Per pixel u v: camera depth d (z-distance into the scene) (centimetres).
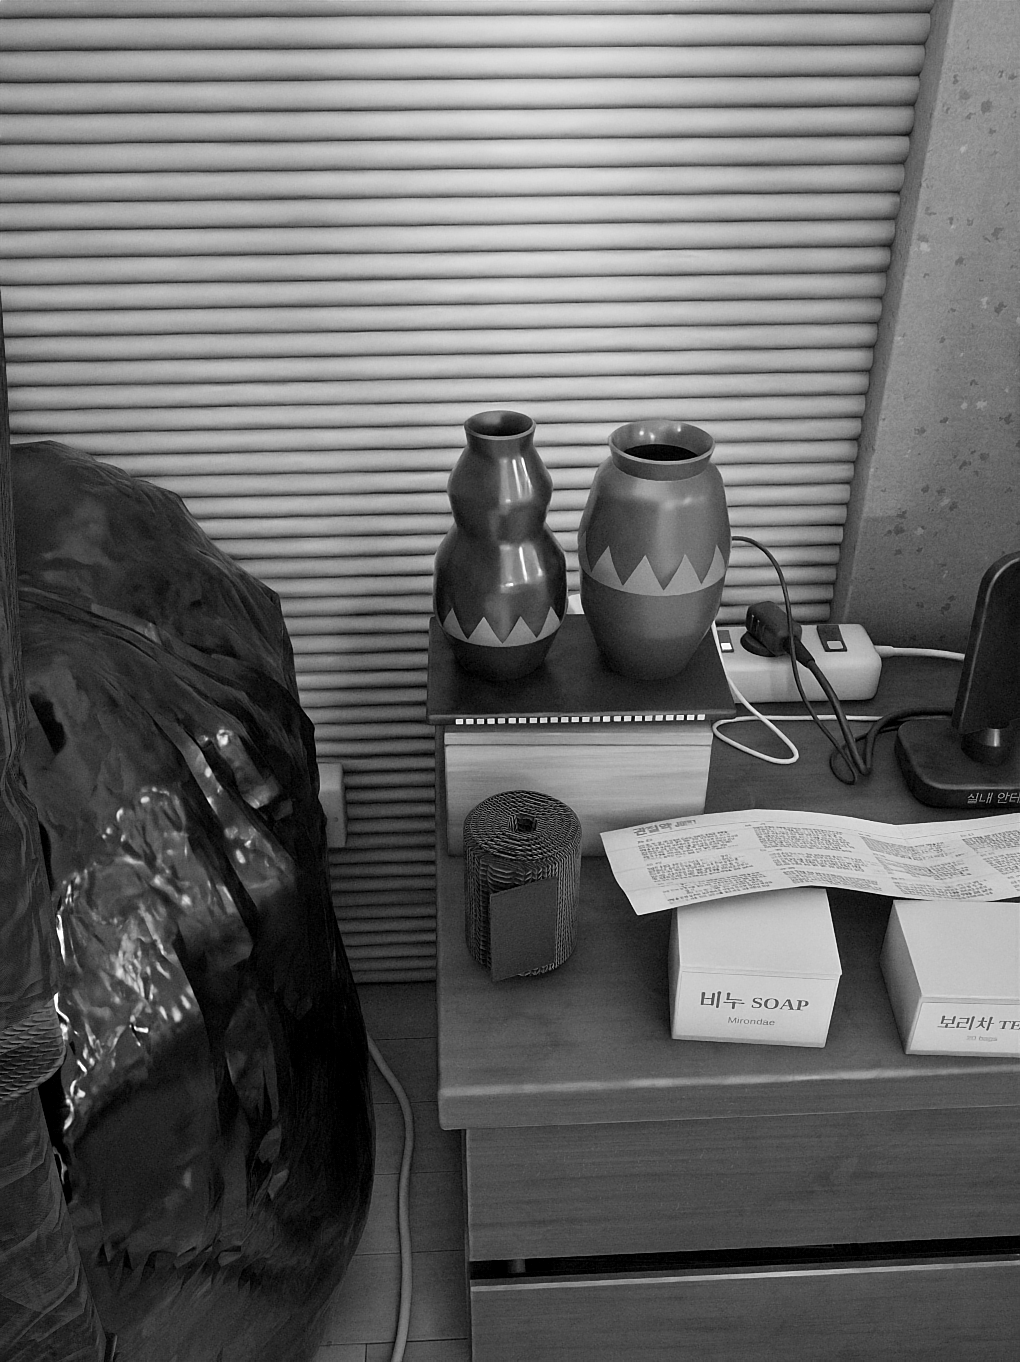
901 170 86.6
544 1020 71.5
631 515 72.1
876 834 79.3
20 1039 37.8
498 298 90.1
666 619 74.9
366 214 86.3
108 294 88.6
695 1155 75.4
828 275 90.8
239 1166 67.8
